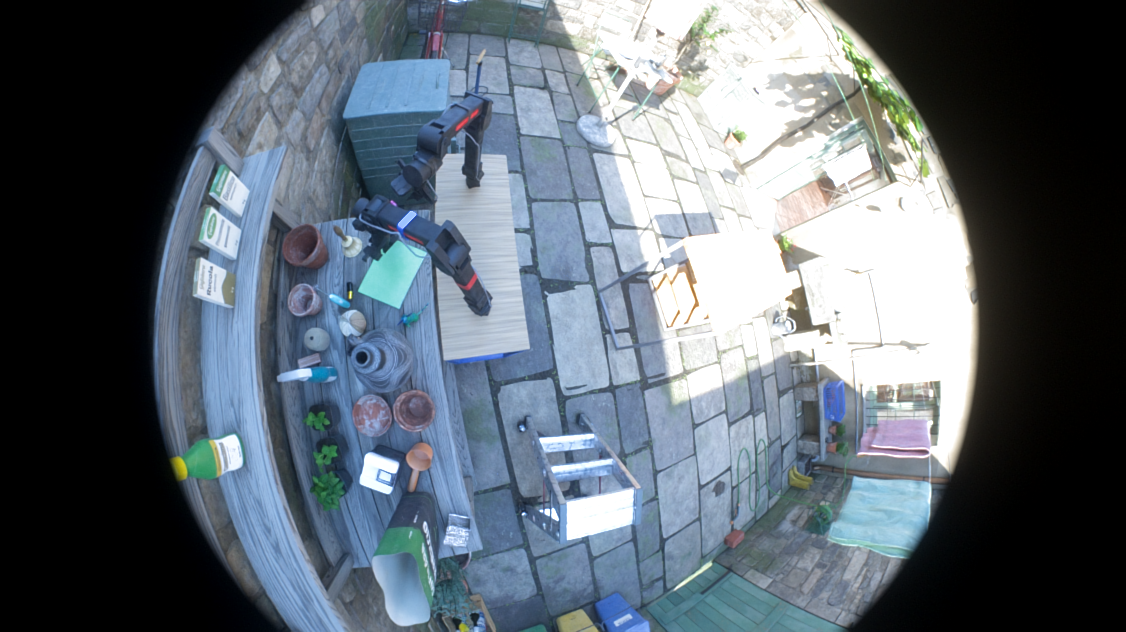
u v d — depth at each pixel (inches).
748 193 131.69
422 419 30.13
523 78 87.53
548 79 92.14
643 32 92.32
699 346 93.98
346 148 43.36
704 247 47.17
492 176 41.73
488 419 64.86
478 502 60.05
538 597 59.27
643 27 89.09
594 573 66.47
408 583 20.48
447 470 31.10
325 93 28.10
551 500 42.45
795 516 86.61
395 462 25.63
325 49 22.77
